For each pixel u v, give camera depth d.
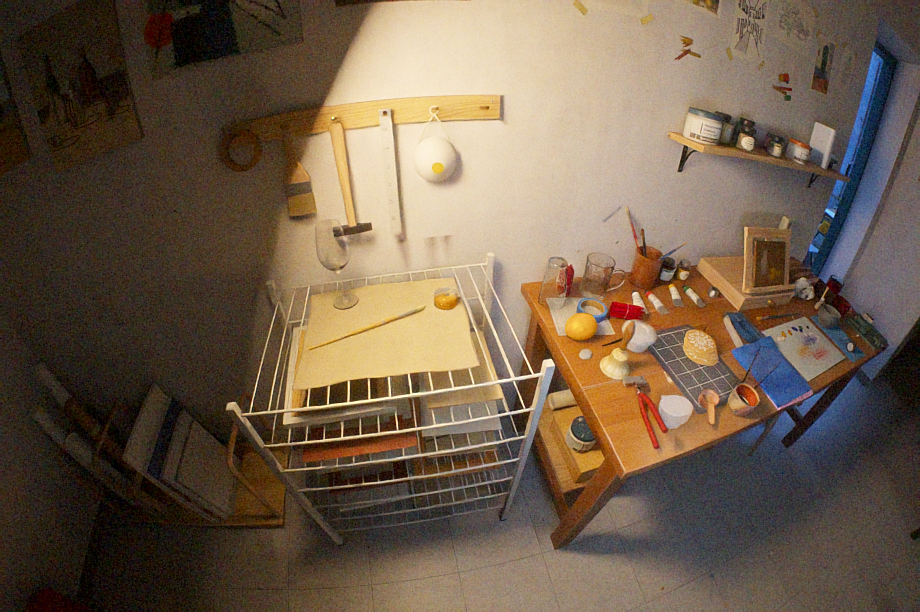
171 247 0.877
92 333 0.980
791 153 0.886
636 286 1.156
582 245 1.135
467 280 1.148
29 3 0.329
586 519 0.990
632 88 0.815
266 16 0.572
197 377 1.206
